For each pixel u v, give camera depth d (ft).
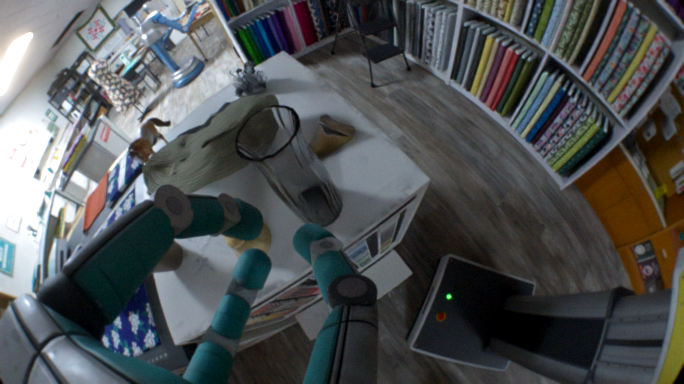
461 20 3.599
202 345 0.235
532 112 3.441
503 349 1.784
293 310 2.587
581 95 2.481
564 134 2.926
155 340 1.064
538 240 3.321
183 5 12.225
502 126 4.620
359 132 1.391
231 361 0.242
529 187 3.835
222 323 0.282
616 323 0.426
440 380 2.672
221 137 1.260
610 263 2.323
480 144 4.533
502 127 4.608
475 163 4.364
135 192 1.797
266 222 1.239
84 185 7.532
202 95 7.768
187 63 8.122
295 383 3.086
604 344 0.435
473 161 4.394
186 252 1.249
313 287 1.849
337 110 1.510
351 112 1.479
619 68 1.012
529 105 3.432
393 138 5.019
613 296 0.578
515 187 3.923
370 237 1.626
